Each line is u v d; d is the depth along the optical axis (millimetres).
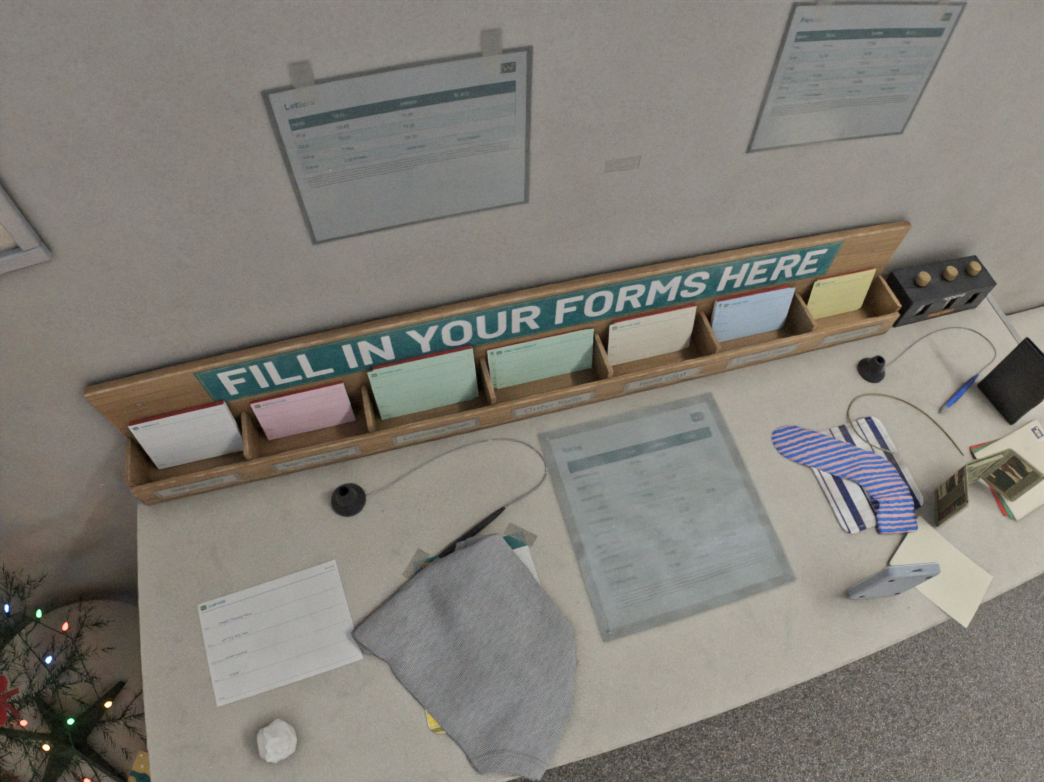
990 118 849
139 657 1329
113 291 703
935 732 1676
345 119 612
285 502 950
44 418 851
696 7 603
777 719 1711
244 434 924
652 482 981
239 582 885
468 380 1001
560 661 823
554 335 999
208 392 881
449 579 873
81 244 634
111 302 716
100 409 841
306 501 952
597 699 821
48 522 1099
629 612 880
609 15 590
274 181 650
